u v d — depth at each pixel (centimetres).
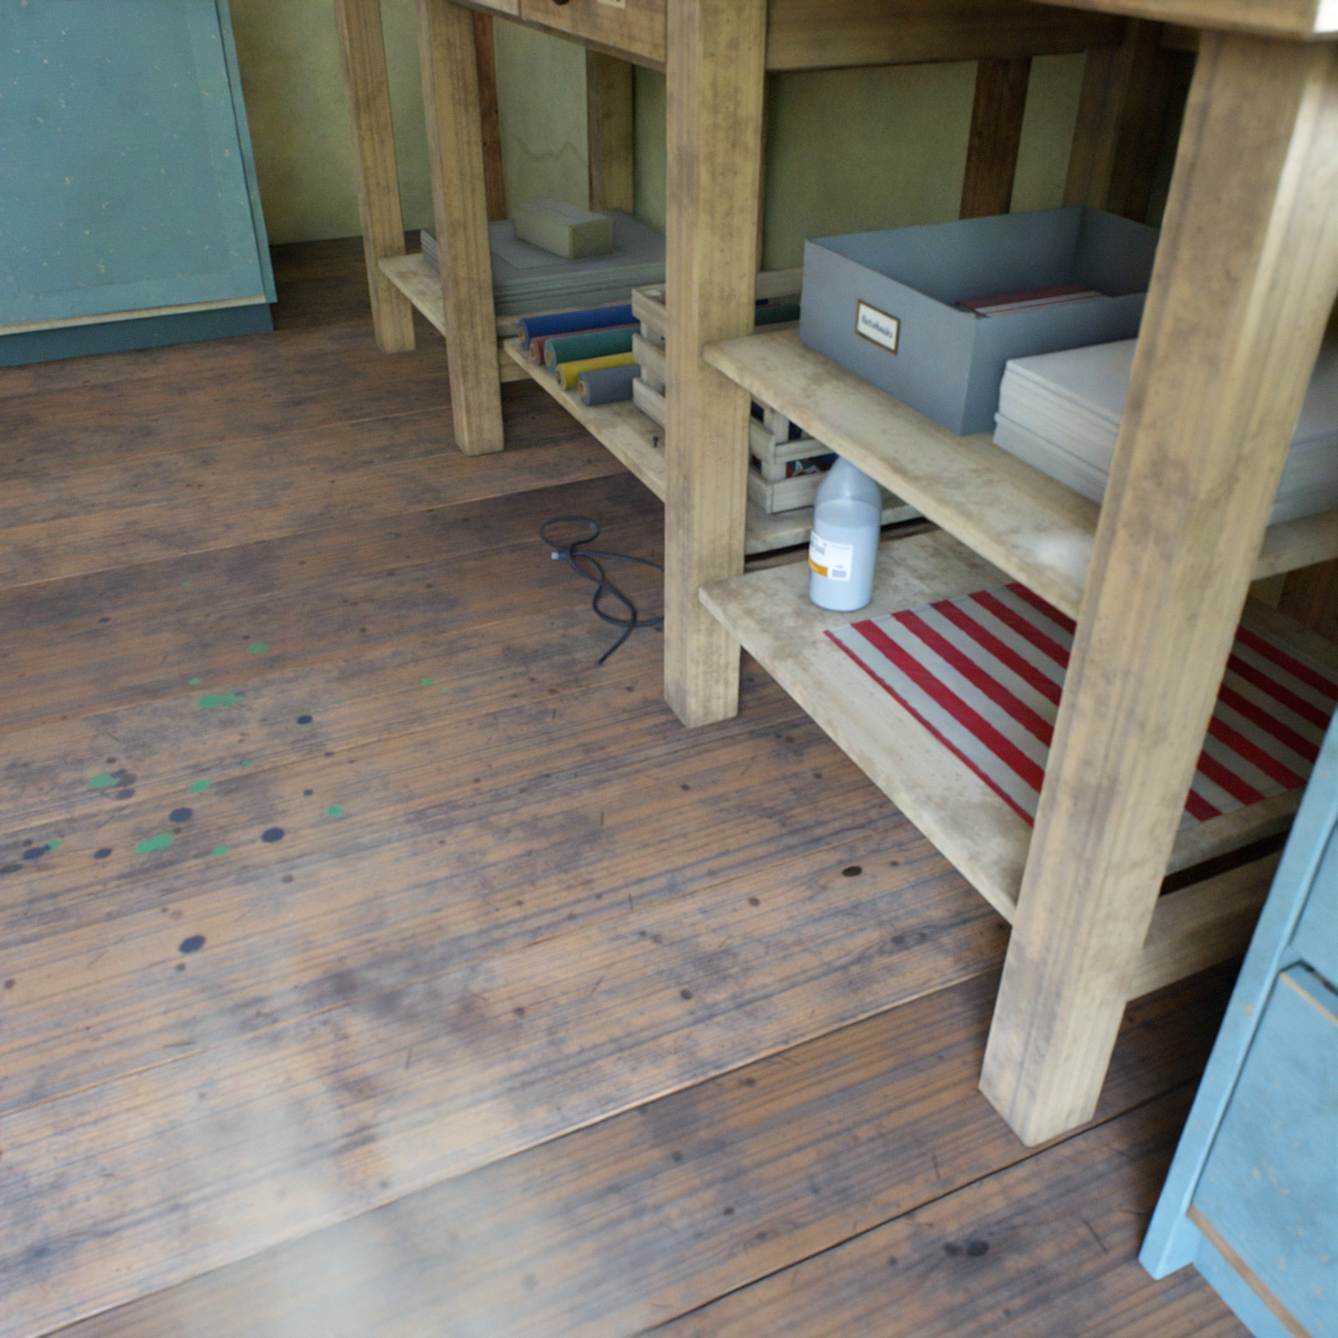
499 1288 93.0
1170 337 69.9
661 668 163.2
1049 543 89.9
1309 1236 78.0
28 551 189.1
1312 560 90.8
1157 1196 99.6
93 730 151.1
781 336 127.4
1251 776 112.2
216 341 268.9
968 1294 92.8
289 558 187.6
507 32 322.4
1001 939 122.9
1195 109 65.0
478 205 197.4
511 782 143.1
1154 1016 115.0
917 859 132.6
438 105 187.6
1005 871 101.8
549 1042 112.1
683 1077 109.0
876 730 117.9
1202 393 68.7
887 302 111.0
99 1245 95.7
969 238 128.8
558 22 138.2
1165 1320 91.2
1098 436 93.5
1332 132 61.6
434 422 231.9
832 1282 93.5
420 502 203.8
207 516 199.2
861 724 118.7
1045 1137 103.1
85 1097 107.0
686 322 125.9
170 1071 109.3
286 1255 95.1
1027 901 94.9
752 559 188.1
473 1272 94.1
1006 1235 96.8
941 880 129.9
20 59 224.4
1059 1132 103.8
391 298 256.2
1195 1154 86.1
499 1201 99.0
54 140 232.7
